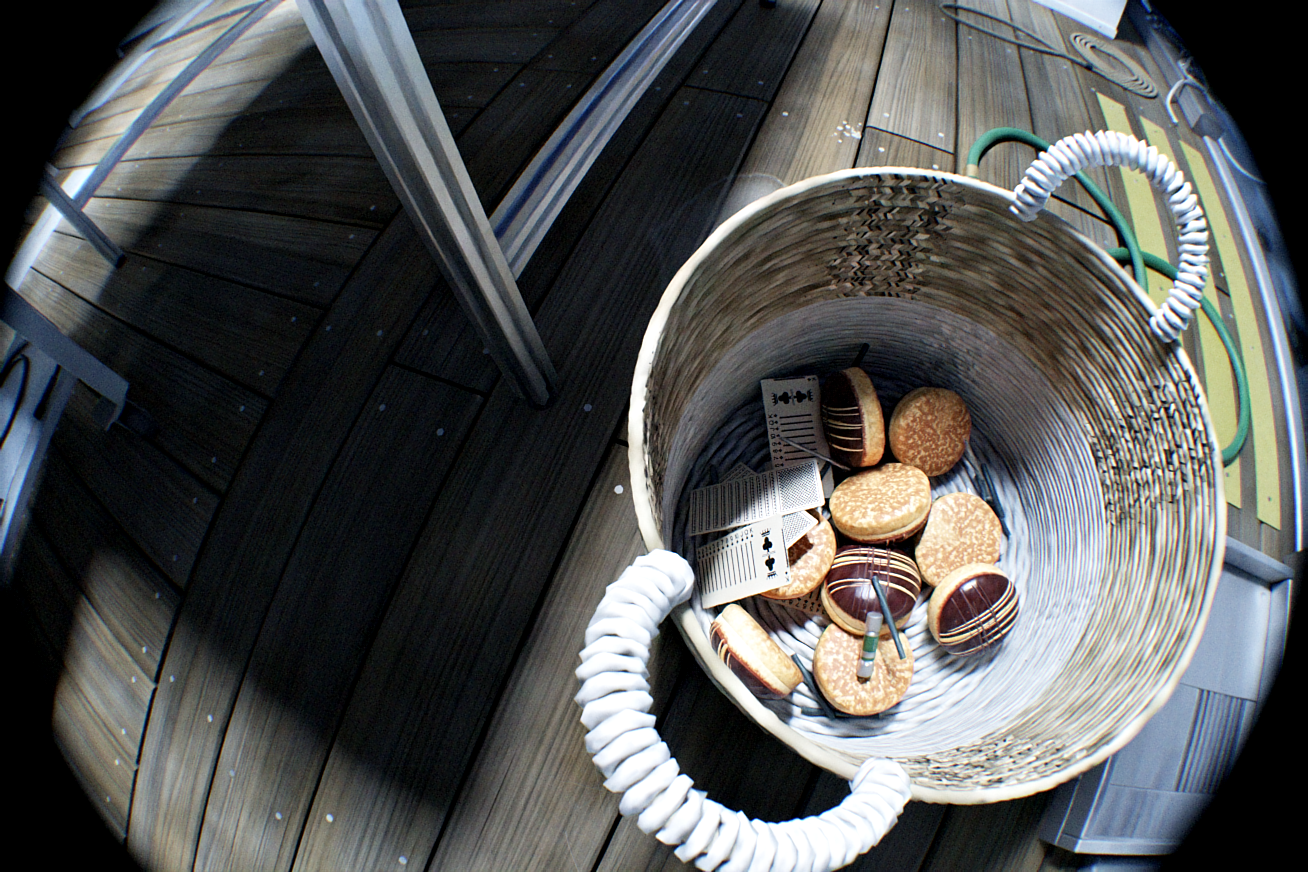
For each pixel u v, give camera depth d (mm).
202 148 975
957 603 431
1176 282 259
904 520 455
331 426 632
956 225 370
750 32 883
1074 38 916
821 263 418
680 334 343
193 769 475
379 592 553
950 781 224
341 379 656
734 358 474
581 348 639
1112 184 703
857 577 452
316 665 526
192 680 521
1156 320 284
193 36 1515
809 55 844
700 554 528
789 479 502
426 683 515
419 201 336
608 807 460
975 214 354
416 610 543
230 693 515
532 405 605
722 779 464
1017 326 421
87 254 914
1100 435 381
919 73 818
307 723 501
